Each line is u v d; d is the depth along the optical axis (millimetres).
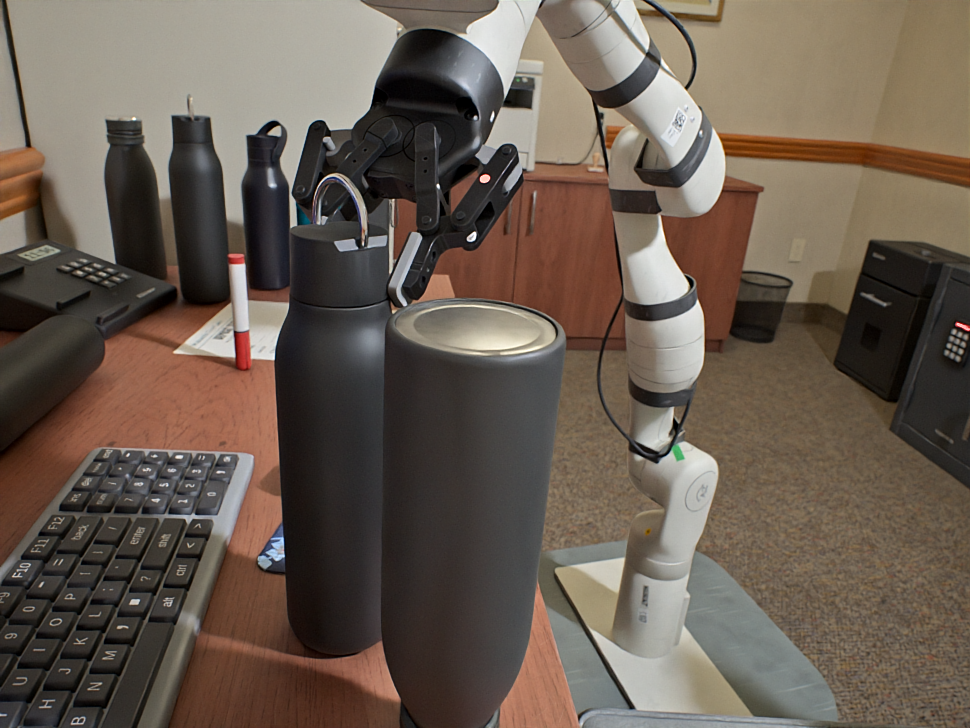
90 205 1245
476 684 307
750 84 3129
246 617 455
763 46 3072
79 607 424
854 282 3403
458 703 312
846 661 1455
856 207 3396
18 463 602
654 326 793
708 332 3051
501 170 378
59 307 854
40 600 424
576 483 2026
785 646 1071
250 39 1175
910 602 1642
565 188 2720
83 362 712
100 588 439
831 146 3258
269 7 1160
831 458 2277
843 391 2812
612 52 563
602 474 2083
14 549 473
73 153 1208
